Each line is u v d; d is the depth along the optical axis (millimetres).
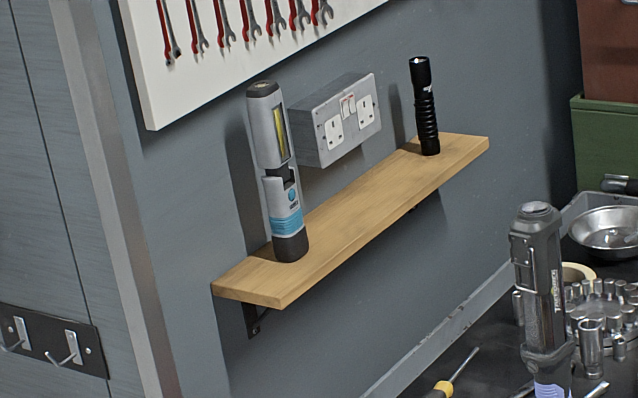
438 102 2089
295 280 1668
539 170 2397
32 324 1752
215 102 1664
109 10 1498
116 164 1536
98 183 1546
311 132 1774
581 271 1957
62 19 1461
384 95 1965
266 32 1680
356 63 1898
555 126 2426
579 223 2083
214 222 1692
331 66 1851
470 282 2245
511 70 2267
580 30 2238
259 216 1764
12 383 1854
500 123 2259
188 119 1628
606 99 2266
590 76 2265
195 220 1663
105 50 1501
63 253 1650
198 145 1649
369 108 1855
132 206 1566
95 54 1487
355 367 1995
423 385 1791
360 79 1836
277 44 1701
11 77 1562
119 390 1705
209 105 1656
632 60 2204
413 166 1938
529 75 2321
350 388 1992
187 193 1644
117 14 1509
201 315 1695
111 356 1683
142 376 1658
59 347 1737
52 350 1750
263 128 1637
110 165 1528
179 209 1636
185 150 1631
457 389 1769
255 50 1667
